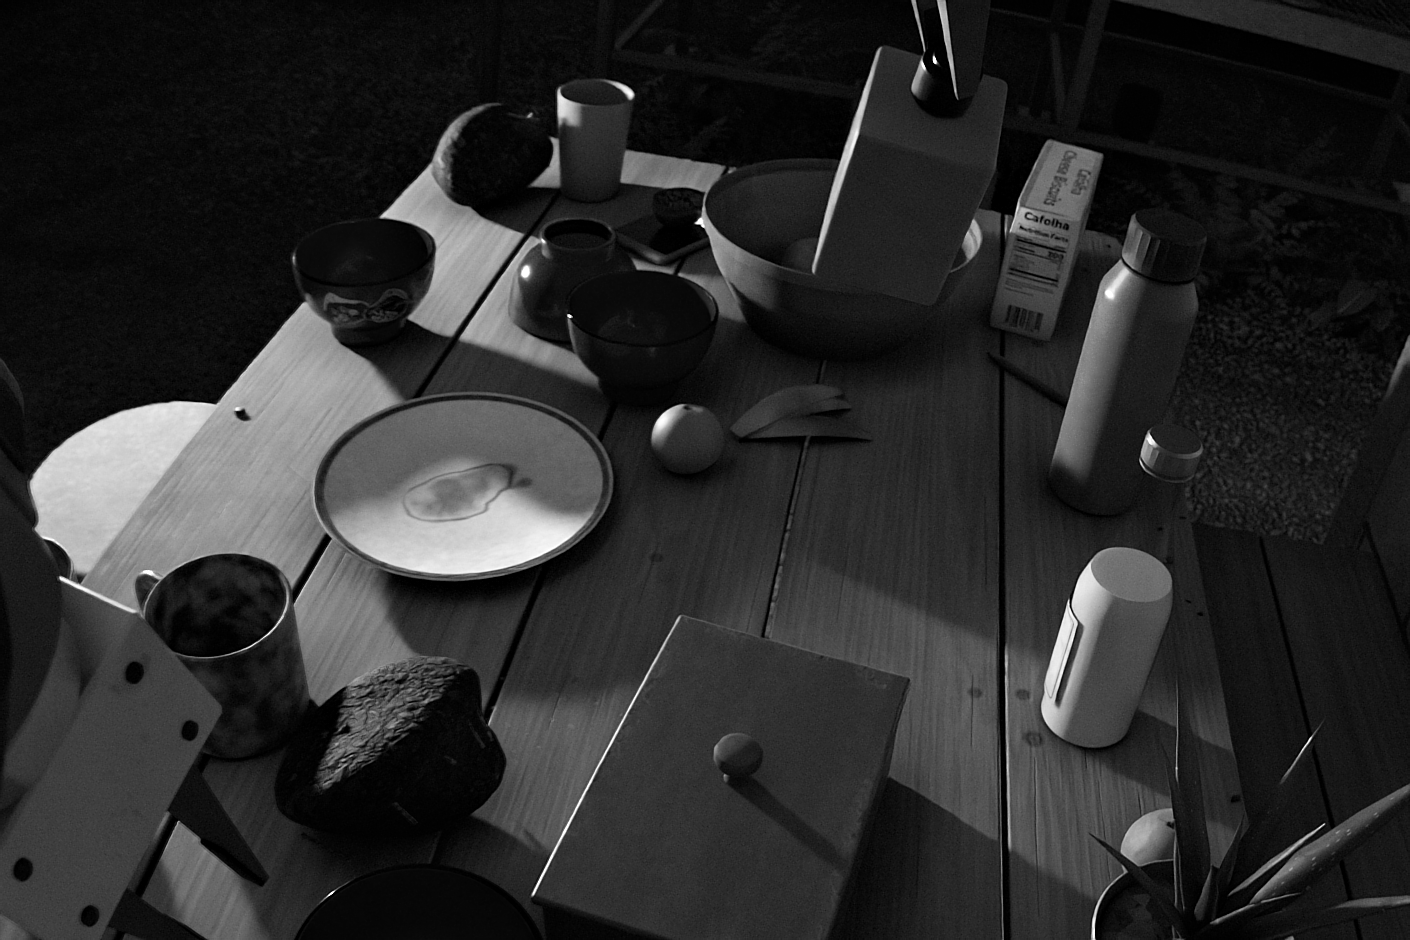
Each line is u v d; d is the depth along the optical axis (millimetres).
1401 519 1612
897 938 645
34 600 232
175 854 535
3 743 158
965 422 1053
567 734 687
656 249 1132
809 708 658
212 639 623
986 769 759
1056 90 3263
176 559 686
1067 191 1177
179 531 705
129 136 2477
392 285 877
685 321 994
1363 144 4537
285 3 3326
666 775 595
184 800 326
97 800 267
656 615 783
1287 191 3613
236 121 2658
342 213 2444
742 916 544
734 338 1064
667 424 872
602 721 702
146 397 1811
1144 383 927
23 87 2542
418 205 1109
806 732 644
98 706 264
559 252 973
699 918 536
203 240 2218
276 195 2428
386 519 768
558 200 1184
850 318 1017
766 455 946
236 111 2696
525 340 982
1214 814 776
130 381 1833
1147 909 600
